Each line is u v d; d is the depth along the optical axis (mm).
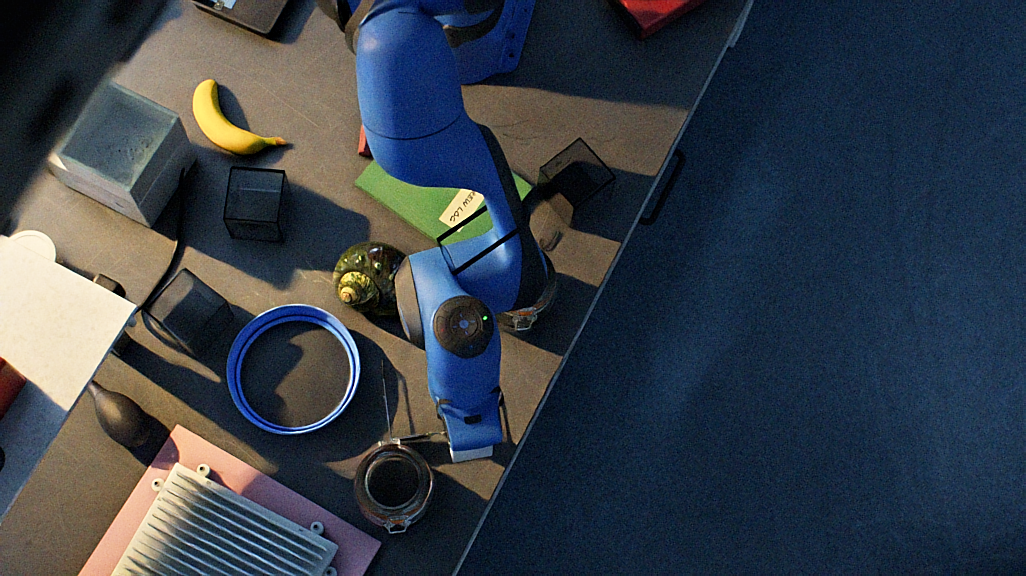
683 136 2914
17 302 1584
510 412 1829
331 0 1372
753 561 2626
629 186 1945
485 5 1373
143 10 357
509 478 2657
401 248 1898
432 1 1365
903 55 3002
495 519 2630
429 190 1916
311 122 1955
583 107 1982
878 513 2667
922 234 2865
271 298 1866
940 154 2928
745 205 2868
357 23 1364
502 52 1953
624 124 1976
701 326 2776
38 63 320
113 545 1737
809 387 2745
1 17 362
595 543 2623
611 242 1915
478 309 1500
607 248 1912
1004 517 2676
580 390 2721
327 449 1802
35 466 1526
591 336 2759
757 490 2671
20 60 320
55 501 1763
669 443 2694
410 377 1839
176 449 1781
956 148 2934
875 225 2867
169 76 1968
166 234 1889
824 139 2927
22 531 1749
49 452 1784
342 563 1743
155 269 1872
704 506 2656
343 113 1962
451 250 1576
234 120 1950
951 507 2678
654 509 2650
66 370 1560
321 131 1951
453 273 1547
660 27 2015
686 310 2786
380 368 1841
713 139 2915
